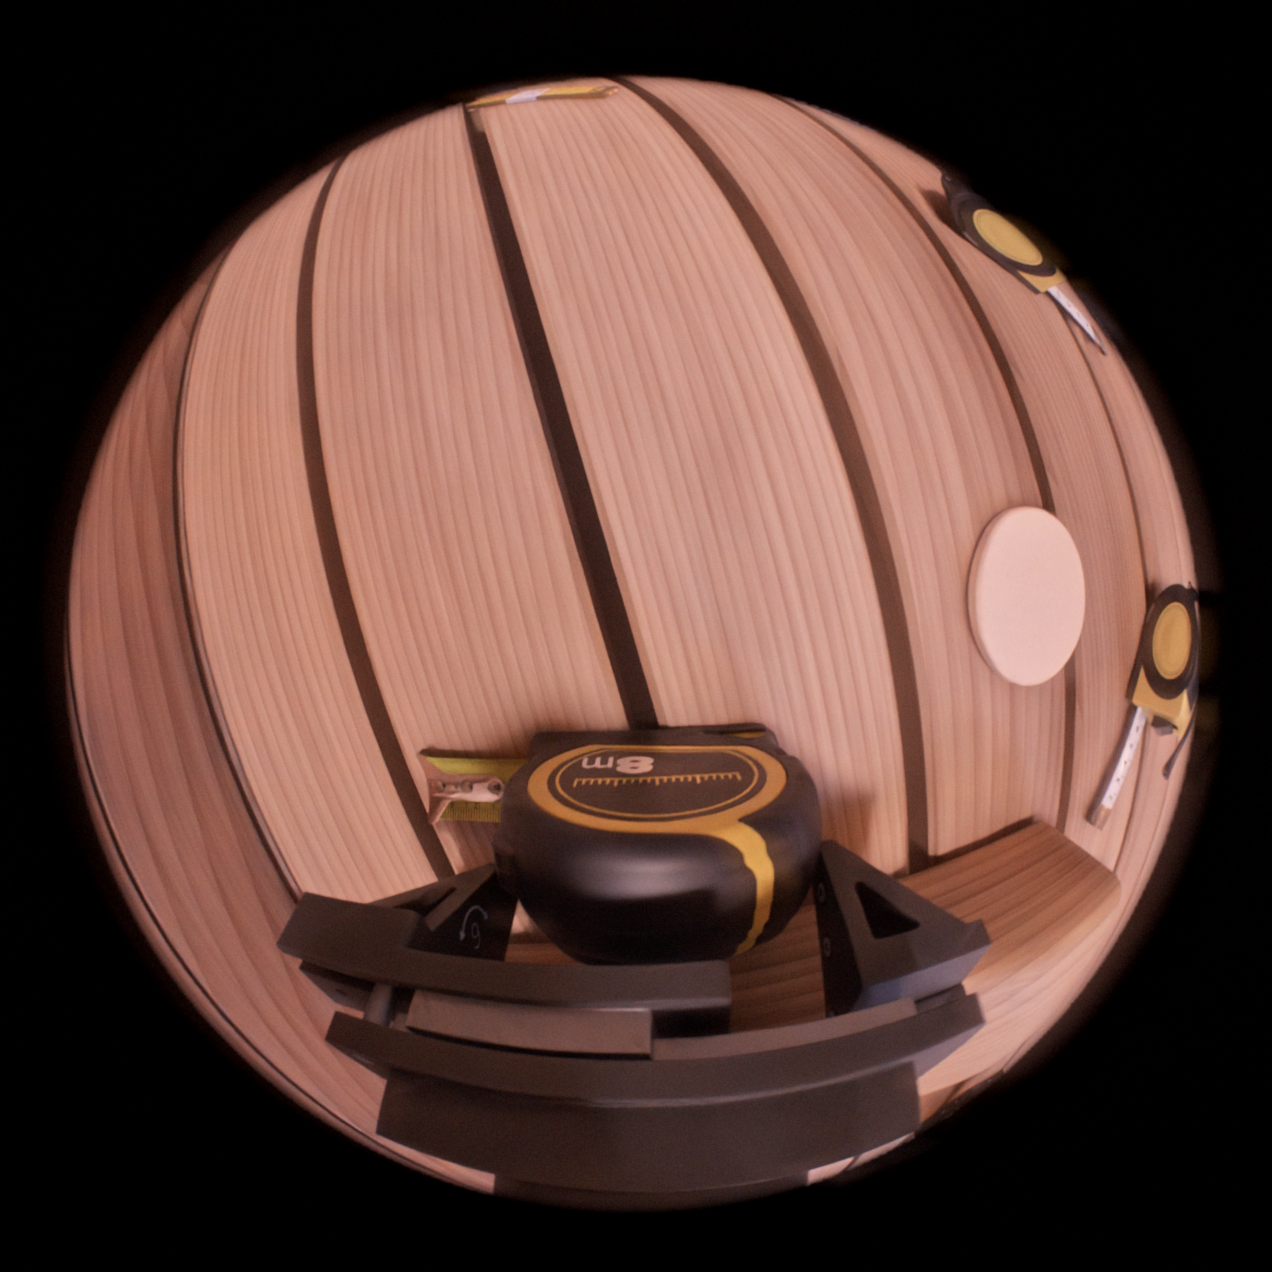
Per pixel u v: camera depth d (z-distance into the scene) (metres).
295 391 0.149
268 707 0.164
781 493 0.149
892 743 0.159
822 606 0.154
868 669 0.156
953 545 0.149
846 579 0.152
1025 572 0.140
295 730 0.165
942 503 0.147
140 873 0.090
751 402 0.145
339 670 0.161
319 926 0.071
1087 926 0.084
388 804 0.168
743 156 0.126
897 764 0.160
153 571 0.143
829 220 0.131
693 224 0.135
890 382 0.142
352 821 0.170
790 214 0.132
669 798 0.106
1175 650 0.112
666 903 0.085
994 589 0.142
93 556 0.094
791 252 0.135
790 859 0.093
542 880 0.093
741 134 0.123
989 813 0.163
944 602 0.152
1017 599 0.142
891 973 0.073
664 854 0.086
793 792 0.104
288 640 0.160
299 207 0.127
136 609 0.129
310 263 0.148
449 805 0.159
